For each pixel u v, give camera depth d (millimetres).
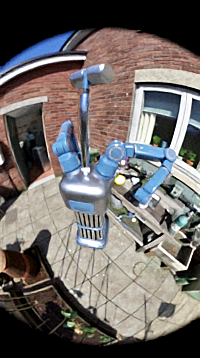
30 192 1830
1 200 1414
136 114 884
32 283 448
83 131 381
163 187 1006
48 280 621
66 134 509
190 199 729
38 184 2075
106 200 534
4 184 1288
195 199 675
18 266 381
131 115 924
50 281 624
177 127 610
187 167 707
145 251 1118
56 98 1141
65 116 1579
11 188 1488
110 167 512
